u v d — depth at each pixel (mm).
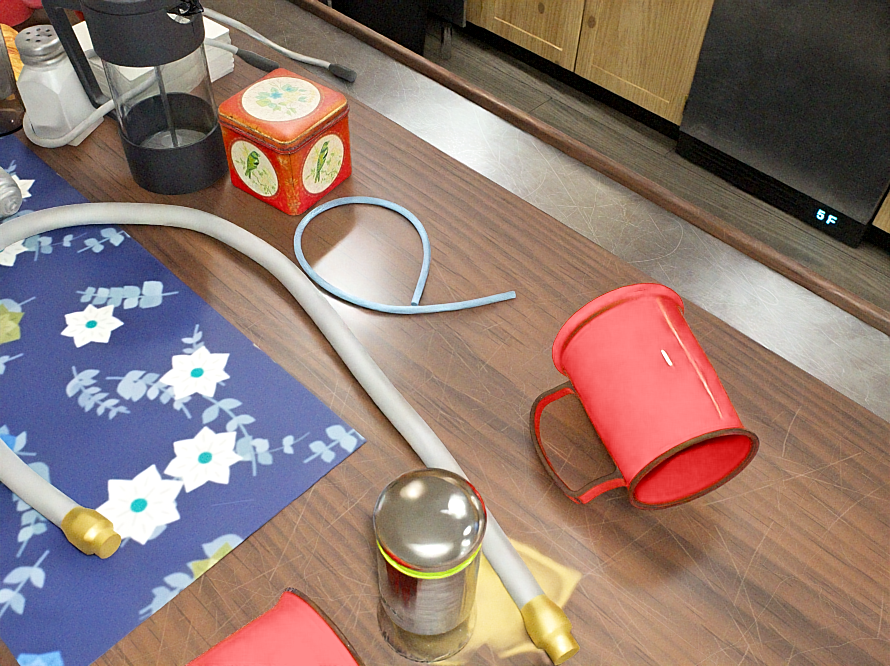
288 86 688
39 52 692
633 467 488
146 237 680
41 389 574
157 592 481
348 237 687
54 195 708
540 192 777
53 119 737
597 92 2718
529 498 532
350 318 628
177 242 677
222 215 700
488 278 661
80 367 587
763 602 491
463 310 638
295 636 387
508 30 2743
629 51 2463
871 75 1980
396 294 646
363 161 754
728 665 465
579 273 668
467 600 426
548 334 624
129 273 650
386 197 722
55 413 561
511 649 468
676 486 534
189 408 567
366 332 620
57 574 486
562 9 2551
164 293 637
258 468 538
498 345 616
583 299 649
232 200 713
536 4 2610
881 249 2304
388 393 562
